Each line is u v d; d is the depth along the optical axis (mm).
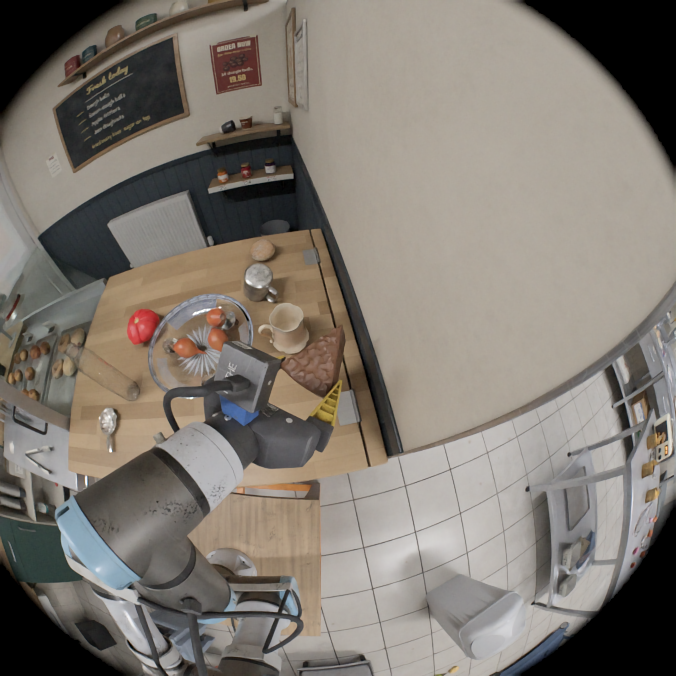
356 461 437
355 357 554
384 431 467
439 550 924
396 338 346
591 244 59
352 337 581
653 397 700
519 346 126
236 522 445
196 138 1163
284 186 1680
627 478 269
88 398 475
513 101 61
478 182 127
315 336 582
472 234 152
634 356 1105
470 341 181
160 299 651
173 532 93
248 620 166
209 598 92
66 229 1238
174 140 1113
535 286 105
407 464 1222
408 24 77
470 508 1042
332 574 892
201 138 1137
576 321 79
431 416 264
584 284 69
